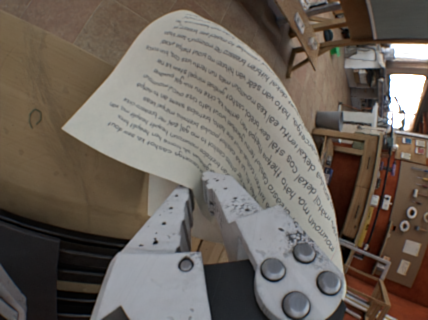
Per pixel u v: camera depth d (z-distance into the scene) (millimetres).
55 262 104
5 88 88
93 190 161
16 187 107
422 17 410
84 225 157
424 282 791
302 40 1038
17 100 99
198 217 134
